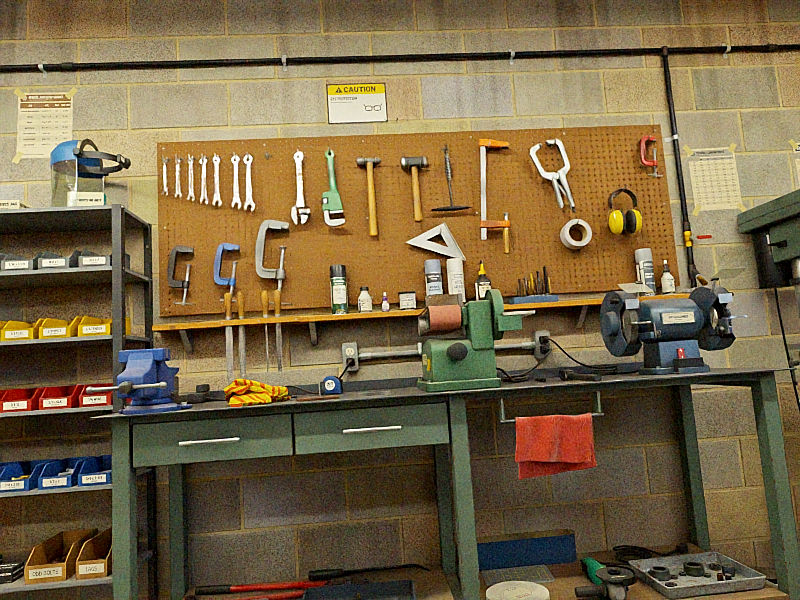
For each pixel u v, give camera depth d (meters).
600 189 2.461
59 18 2.420
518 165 2.450
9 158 2.336
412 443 1.744
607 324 2.024
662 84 2.567
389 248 2.369
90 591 2.160
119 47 2.422
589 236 2.359
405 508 2.272
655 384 1.820
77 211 2.048
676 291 2.455
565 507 2.314
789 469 2.394
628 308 1.945
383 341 2.346
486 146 2.413
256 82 2.444
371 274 2.351
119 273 2.009
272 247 2.337
